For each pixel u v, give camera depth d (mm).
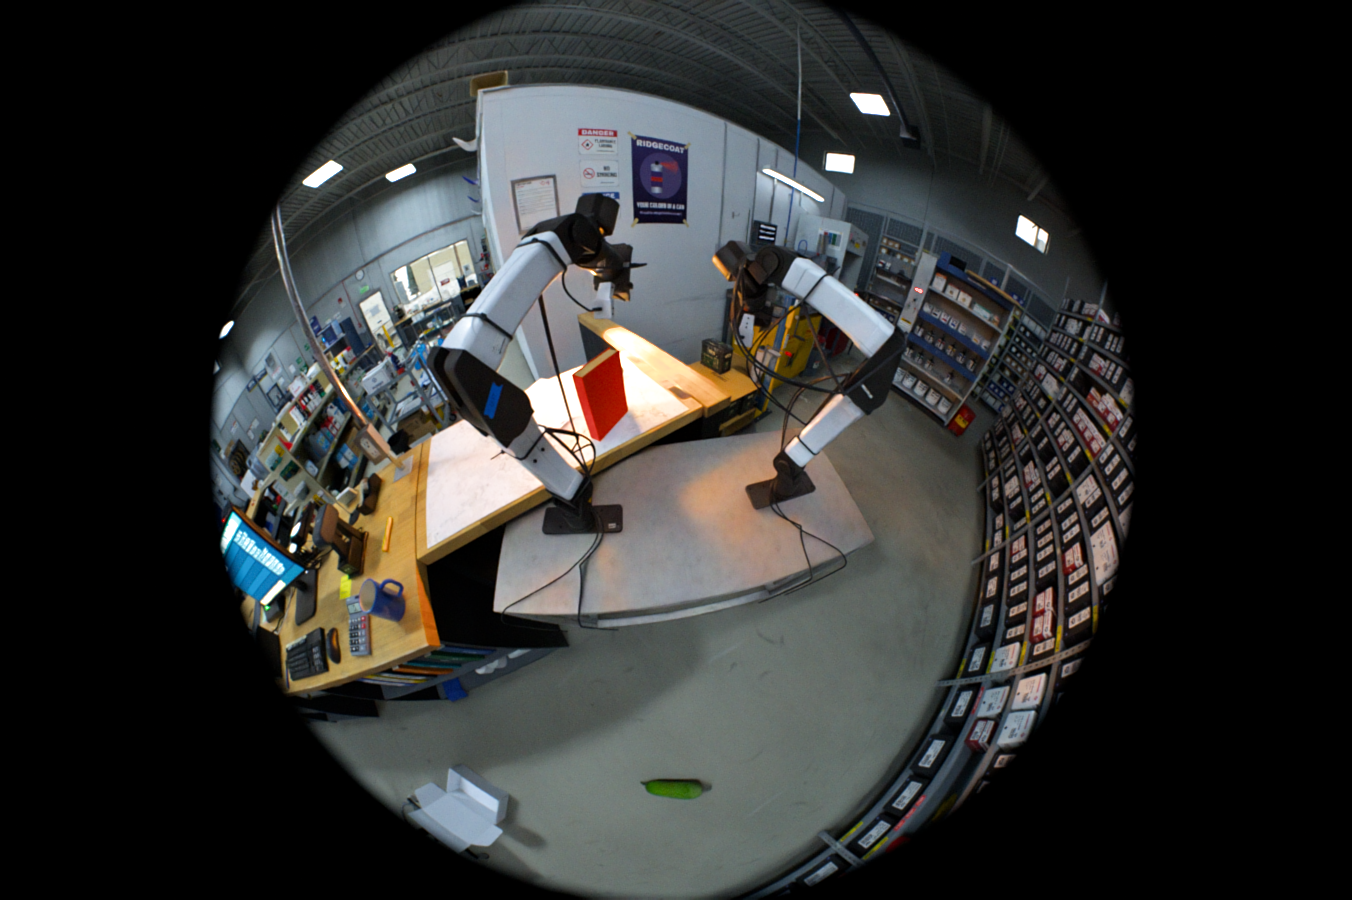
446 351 189
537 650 851
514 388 239
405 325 3902
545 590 429
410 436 1597
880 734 454
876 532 1357
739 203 1482
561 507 481
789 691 783
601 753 571
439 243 3532
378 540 372
